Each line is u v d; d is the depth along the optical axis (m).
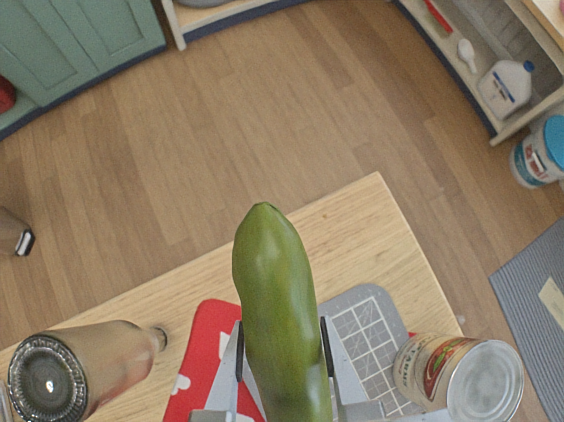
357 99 1.306
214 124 1.257
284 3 1.376
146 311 0.336
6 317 1.042
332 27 1.393
